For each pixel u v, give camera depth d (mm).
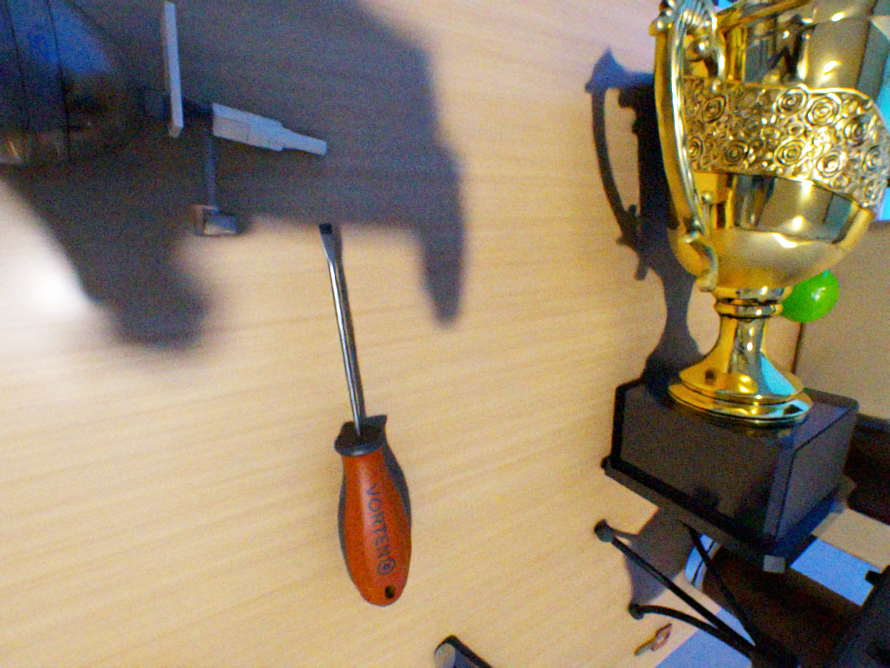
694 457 170
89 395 102
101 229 95
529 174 152
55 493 103
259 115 106
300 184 115
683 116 118
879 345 270
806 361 314
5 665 106
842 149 115
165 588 123
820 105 113
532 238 160
